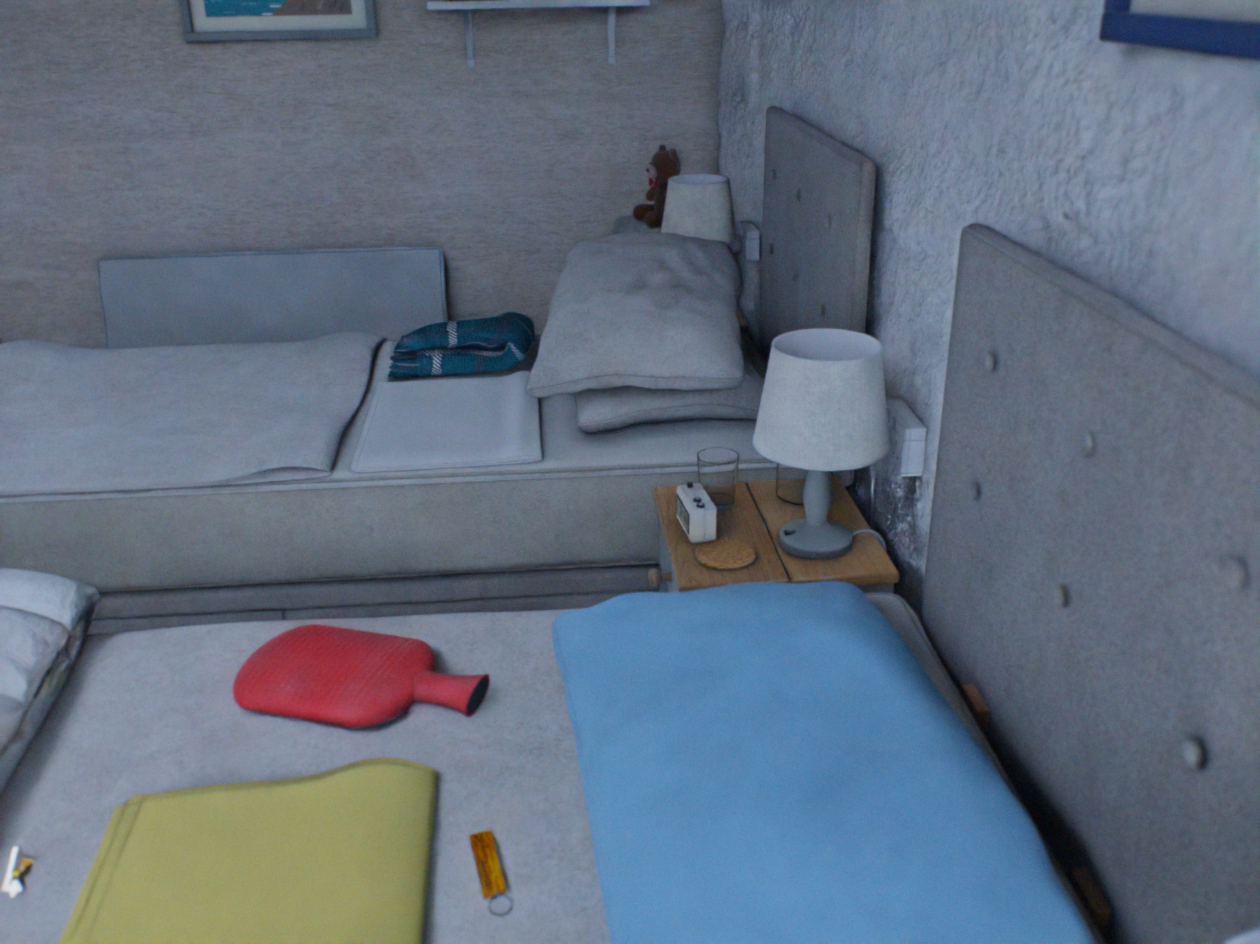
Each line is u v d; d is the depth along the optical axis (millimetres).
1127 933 1124
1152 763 1061
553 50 3775
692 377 2165
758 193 3295
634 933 998
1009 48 1463
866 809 1050
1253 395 895
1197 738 986
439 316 3997
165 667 1550
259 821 1238
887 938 960
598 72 3814
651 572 1970
